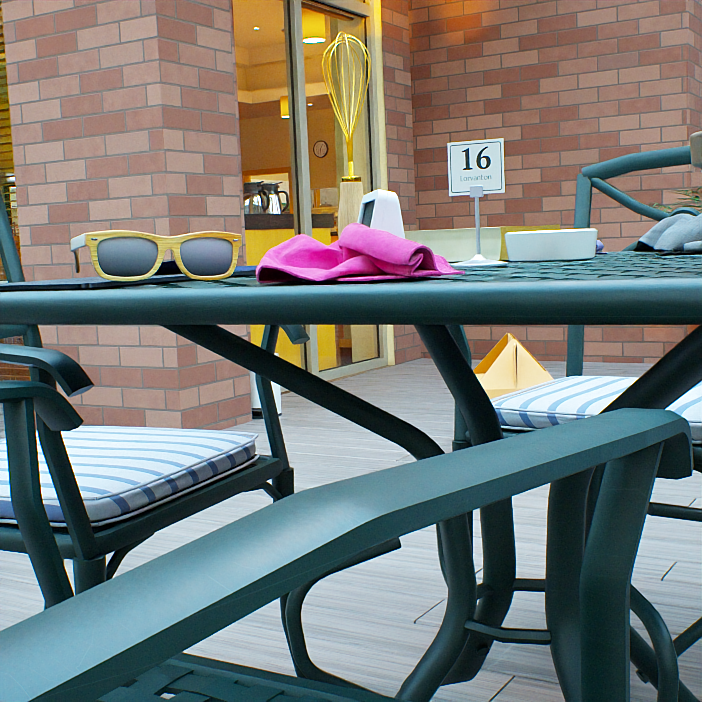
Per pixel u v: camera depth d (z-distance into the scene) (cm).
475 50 615.8
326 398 106.8
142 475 133.6
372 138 612.7
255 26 1539.1
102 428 168.1
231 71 432.7
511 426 176.5
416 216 648.2
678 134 561.6
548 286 66.4
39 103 428.5
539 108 599.7
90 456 145.0
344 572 237.6
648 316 63.3
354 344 641.1
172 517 133.2
